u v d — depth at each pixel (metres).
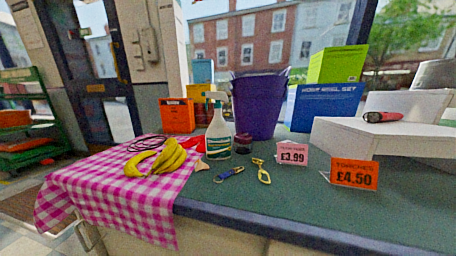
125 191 0.282
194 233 0.323
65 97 1.287
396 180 0.306
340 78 0.591
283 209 0.234
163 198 0.260
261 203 0.248
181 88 0.864
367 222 0.208
